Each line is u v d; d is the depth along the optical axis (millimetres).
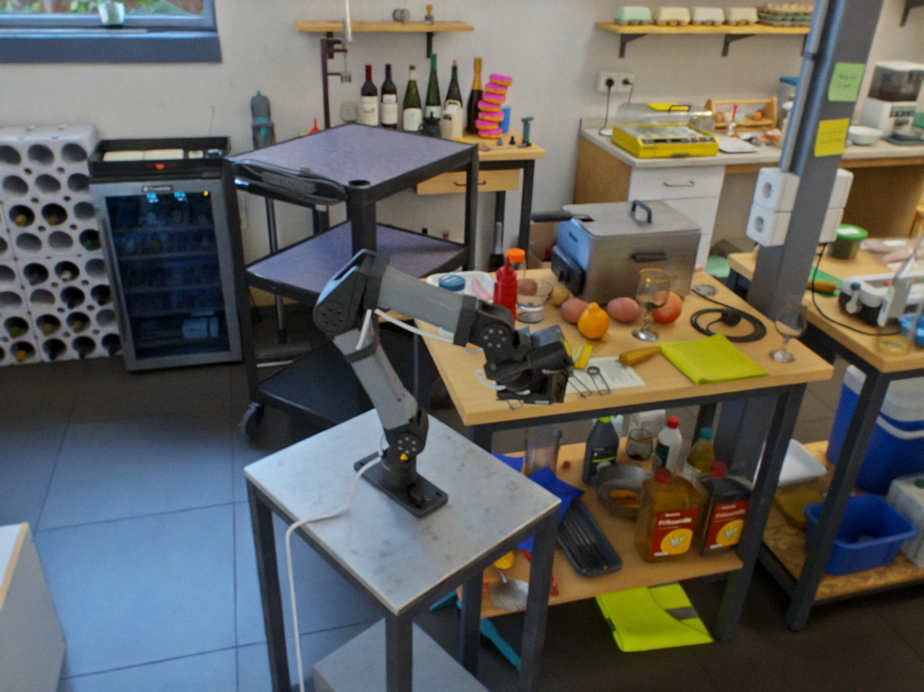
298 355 3408
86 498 2596
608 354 1733
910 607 2294
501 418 1535
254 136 3209
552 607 2248
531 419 1602
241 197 3479
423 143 2715
